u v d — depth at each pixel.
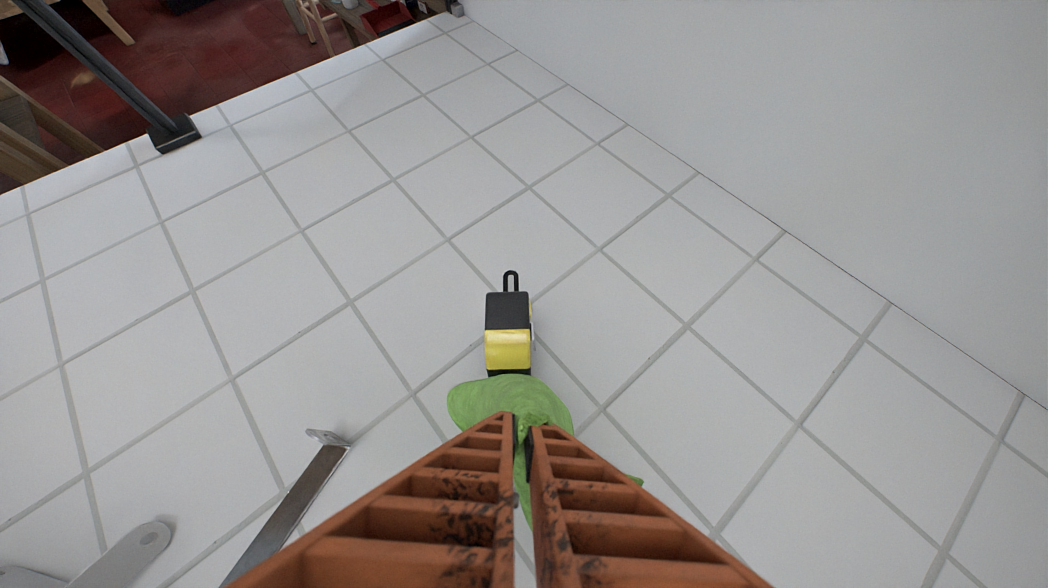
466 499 0.069
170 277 0.392
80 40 0.380
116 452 0.308
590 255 0.404
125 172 0.468
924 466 0.302
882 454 0.306
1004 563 0.270
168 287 0.386
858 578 0.266
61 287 0.386
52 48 1.941
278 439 0.313
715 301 0.376
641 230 0.420
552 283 0.387
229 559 0.273
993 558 0.272
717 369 0.342
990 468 0.301
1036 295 0.283
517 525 0.283
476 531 0.058
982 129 0.253
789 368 0.342
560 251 0.407
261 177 0.462
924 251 0.325
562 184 0.455
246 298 0.379
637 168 0.468
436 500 0.060
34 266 0.399
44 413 0.324
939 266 0.322
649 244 0.411
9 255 0.406
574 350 0.351
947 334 0.351
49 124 1.292
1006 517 0.284
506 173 0.464
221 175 0.464
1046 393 0.316
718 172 0.442
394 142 0.493
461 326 0.363
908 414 0.322
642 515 0.070
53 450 0.309
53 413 0.324
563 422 0.202
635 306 0.374
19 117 1.141
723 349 0.351
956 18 0.233
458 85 0.554
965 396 0.329
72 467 0.303
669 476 0.299
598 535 0.059
